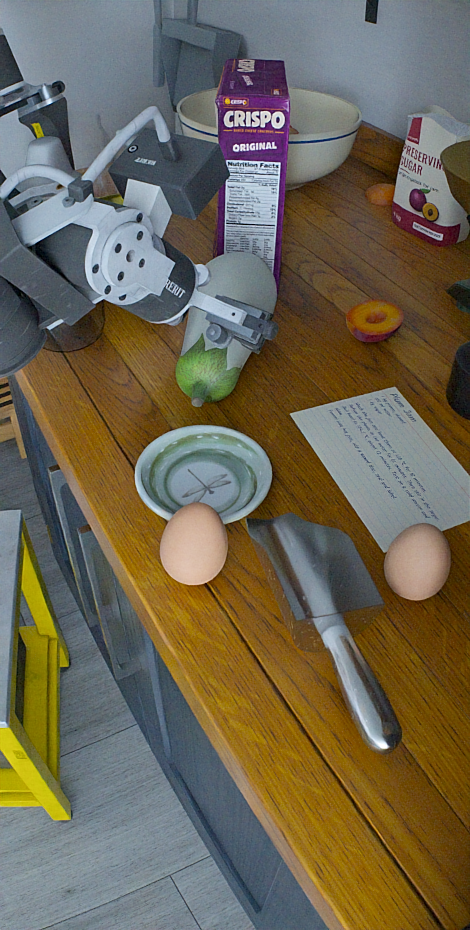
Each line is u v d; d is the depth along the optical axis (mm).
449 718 382
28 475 1769
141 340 638
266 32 1085
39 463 1119
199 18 1255
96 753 1254
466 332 662
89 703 1330
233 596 444
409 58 830
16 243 365
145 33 1342
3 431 1730
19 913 1015
